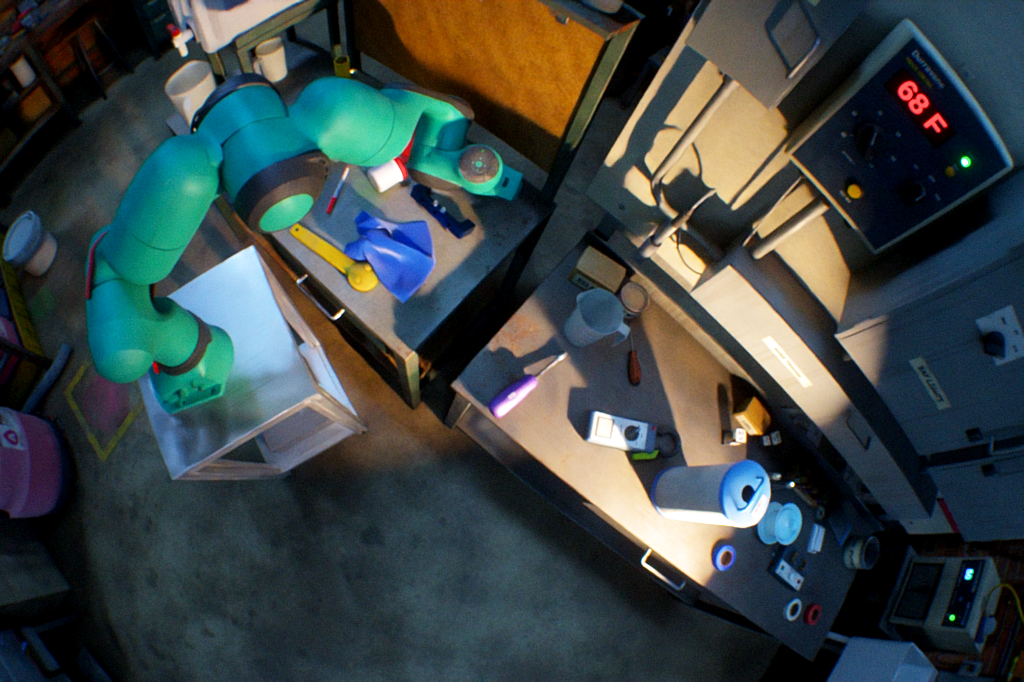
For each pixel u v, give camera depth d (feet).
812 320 2.092
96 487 4.014
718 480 2.109
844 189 1.355
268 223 1.343
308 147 1.345
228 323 2.603
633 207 2.671
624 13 1.695
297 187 1.306
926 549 4.707
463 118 2.332
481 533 5.106
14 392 3.644
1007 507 1.176
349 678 4.179
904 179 1.101
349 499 4.905
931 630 2.859
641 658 4.934
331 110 1.343
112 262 1.177
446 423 5.103
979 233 0.929
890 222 1.274
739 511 1.984
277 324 2.679
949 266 1.065
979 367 1.070
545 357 2.899
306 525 4.692
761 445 3.014
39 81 3.665
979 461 1.273
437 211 3.136
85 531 3.756
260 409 2.504
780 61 1.145
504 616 4.836
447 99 2.144
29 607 2.376
